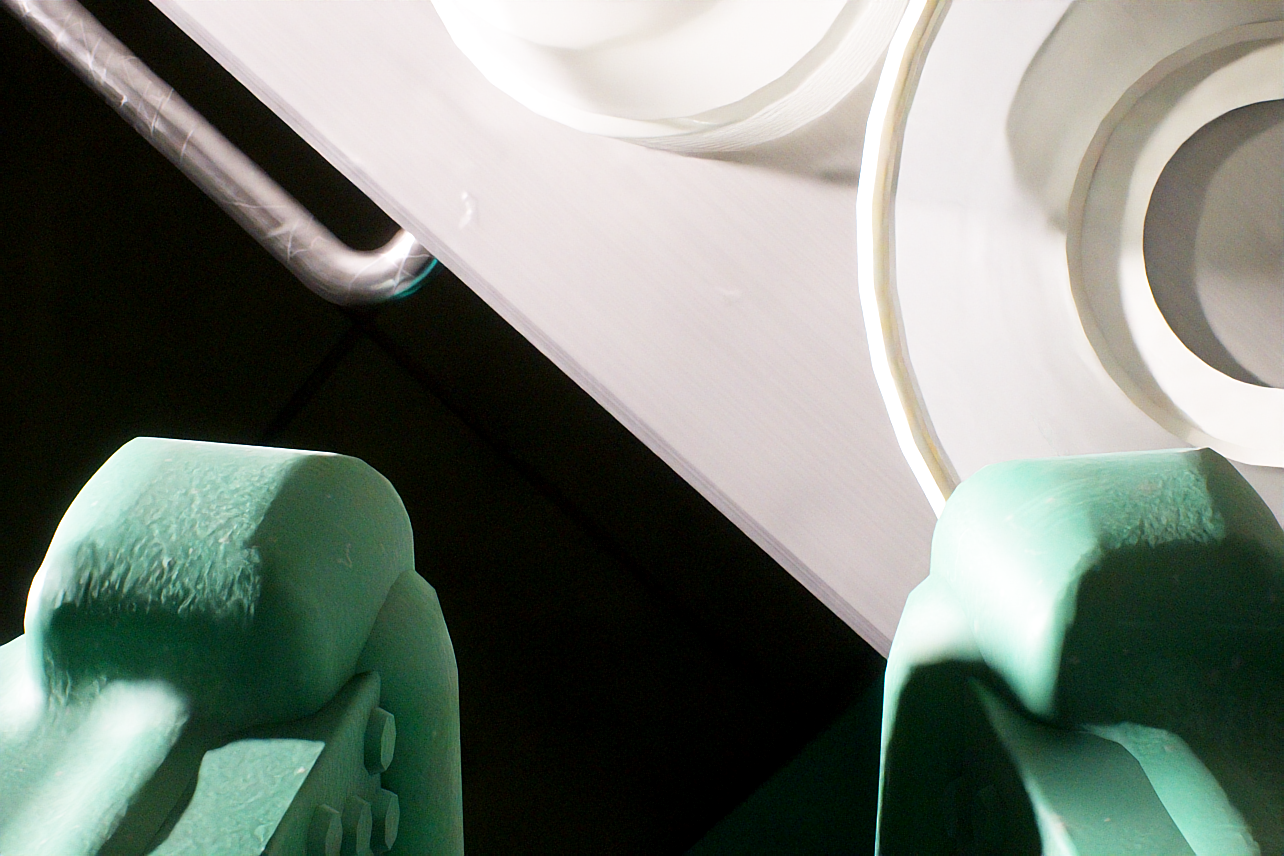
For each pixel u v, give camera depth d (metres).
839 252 0.346
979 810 0.106
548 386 1.236
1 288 1.285
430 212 0.356
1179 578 0.105
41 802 0.100
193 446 0.113
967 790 0.109
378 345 1.250
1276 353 0.336
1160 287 0.339
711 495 0.352
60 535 0.109
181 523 0.107
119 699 0.105
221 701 0.104
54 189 1.277
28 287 1.282
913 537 0.346
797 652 1.221
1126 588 0.105
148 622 0.105
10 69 1.278
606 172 0.351
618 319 0.352
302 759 0.102
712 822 1.235
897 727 0.113
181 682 0.105
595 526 1.238
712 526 1.225
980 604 0.109
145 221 1.268
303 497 0.109
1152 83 0.334
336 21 0.357
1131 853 0.096
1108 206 0.337
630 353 0.352
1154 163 0.335
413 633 0.111
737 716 1.228
